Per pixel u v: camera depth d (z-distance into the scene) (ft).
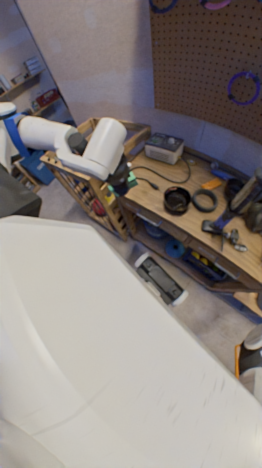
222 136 1.570
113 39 0.893
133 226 4.055
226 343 3.475
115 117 2.416
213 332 3.676
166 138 1.954
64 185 3.405
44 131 0.634
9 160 0.573
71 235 0.230
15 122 0.579
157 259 4.685
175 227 1.923
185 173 2.077
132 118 2.240
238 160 1.717
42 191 6.791
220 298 3.909
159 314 0.195
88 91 1.996
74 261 0.196
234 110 1.102
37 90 3.793
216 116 1.324
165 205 1.951
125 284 0.209
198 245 2.047
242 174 1.839
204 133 1.722
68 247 0.209
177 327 0.190
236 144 1.523
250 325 3.473
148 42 0.830
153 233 3.938
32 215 0.430
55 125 0.640
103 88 1.813
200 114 1.439
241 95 0.895
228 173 1.963
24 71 2.771
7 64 2.121
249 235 1.619
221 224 1.454
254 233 1.612
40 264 0.165
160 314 0.196
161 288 3.822
